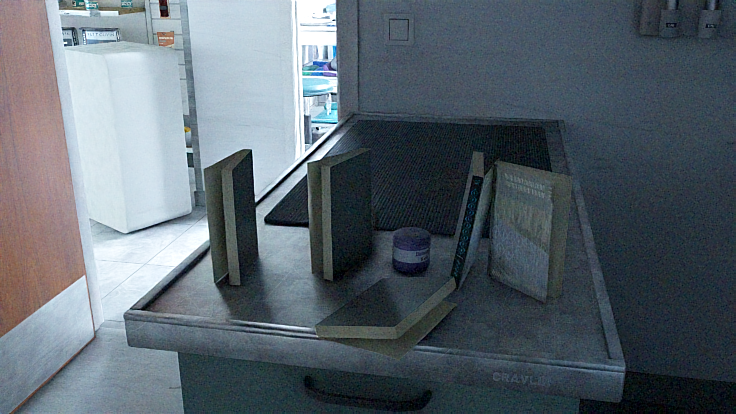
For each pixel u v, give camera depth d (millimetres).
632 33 1806
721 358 2048
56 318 2256
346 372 900
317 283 965
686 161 1884
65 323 2306
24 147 2054
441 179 1397
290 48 3450
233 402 954
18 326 2075
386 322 770
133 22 4737
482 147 1635
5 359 2027
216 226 955
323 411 928
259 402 944
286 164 3660
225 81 3590
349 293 936
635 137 1891
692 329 2036
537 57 1874
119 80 3184
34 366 2160
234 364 932
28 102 2059
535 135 1746
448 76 1939
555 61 1868
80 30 4836
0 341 2002
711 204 1908
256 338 838
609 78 1854
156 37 4739
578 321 862
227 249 941
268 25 3447
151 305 904
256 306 901
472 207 897
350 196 974
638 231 1974
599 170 1940
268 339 835
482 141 1689
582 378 767
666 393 2114
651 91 1844
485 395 869
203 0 3472
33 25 2060
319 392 879
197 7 3490
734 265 1950
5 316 2018
